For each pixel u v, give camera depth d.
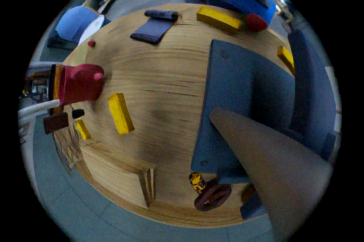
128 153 0.186
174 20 0.107
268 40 0.083
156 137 0.164
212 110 0.108
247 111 0.107
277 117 0.098
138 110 0.157
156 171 0.185
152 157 0.176
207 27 0.105
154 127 0.160
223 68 0.100
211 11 0.078
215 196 0.146
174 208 0.204
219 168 0.129
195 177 0.154
